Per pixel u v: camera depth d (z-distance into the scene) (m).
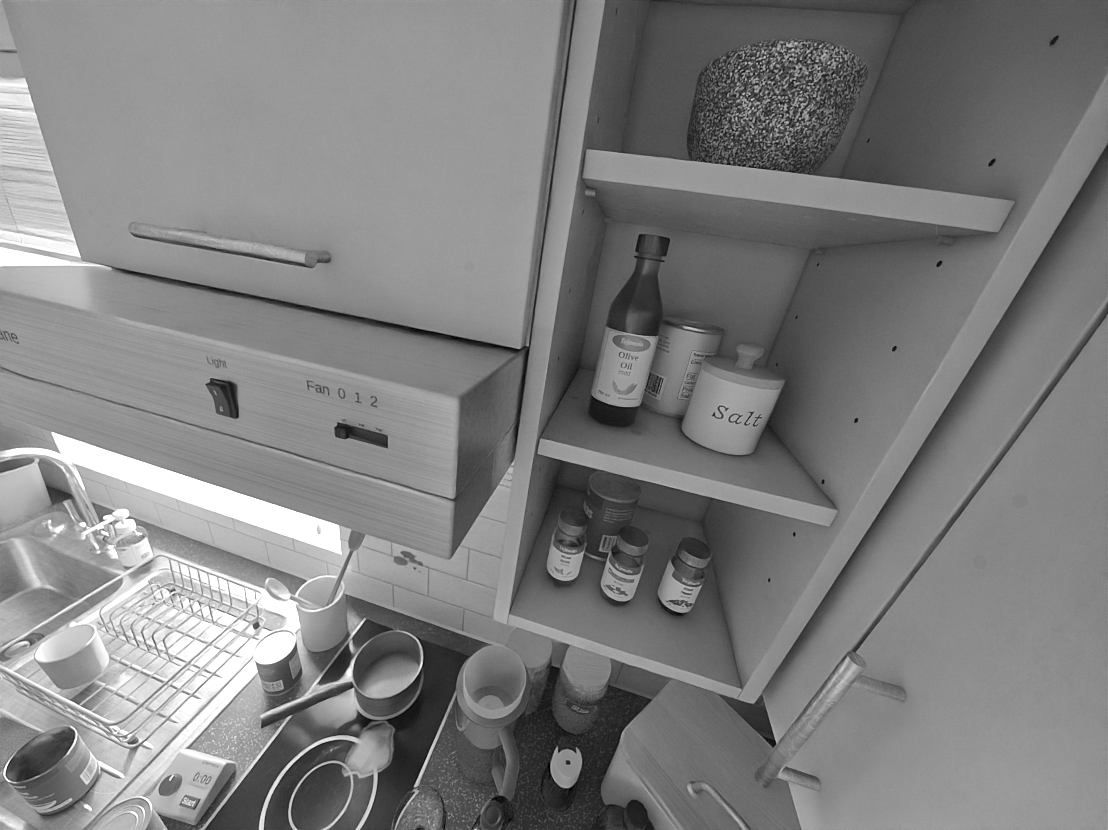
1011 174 0.224
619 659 0.422
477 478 0.260
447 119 0.246
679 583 0.444
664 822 0.562
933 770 0.219
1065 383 0.199
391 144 0.260
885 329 0.307
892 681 0.260
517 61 0.225
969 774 0.200
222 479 0.269
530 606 0.452
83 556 0.982
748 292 0.510
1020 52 0.235
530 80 0.227
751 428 0.366
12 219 0.856
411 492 0.228
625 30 0.311
